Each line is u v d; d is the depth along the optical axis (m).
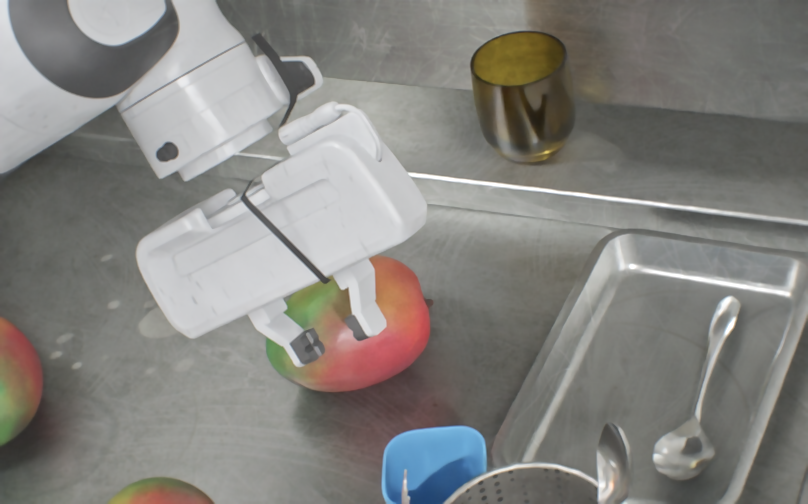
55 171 1.511
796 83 1.312
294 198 1.002
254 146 1.436
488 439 1.175
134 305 1.351
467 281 1.304
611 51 1.361
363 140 0.976
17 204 1.483
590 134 1.369
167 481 1.096
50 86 0.904
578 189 1.318
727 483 1.106
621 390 1.187
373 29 1.443
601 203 1.309
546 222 1.341
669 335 1.221
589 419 1.172
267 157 1.423
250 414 1.234
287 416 1.226
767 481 1.104
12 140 0.948
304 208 1.002
